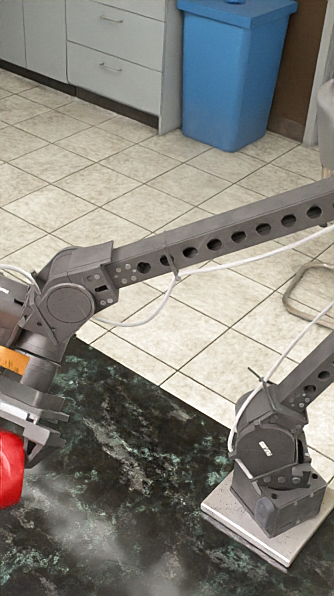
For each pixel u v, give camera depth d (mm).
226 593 948
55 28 4239
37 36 4361
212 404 2455
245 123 3945
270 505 966
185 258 789
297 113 4097
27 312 819
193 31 3752
